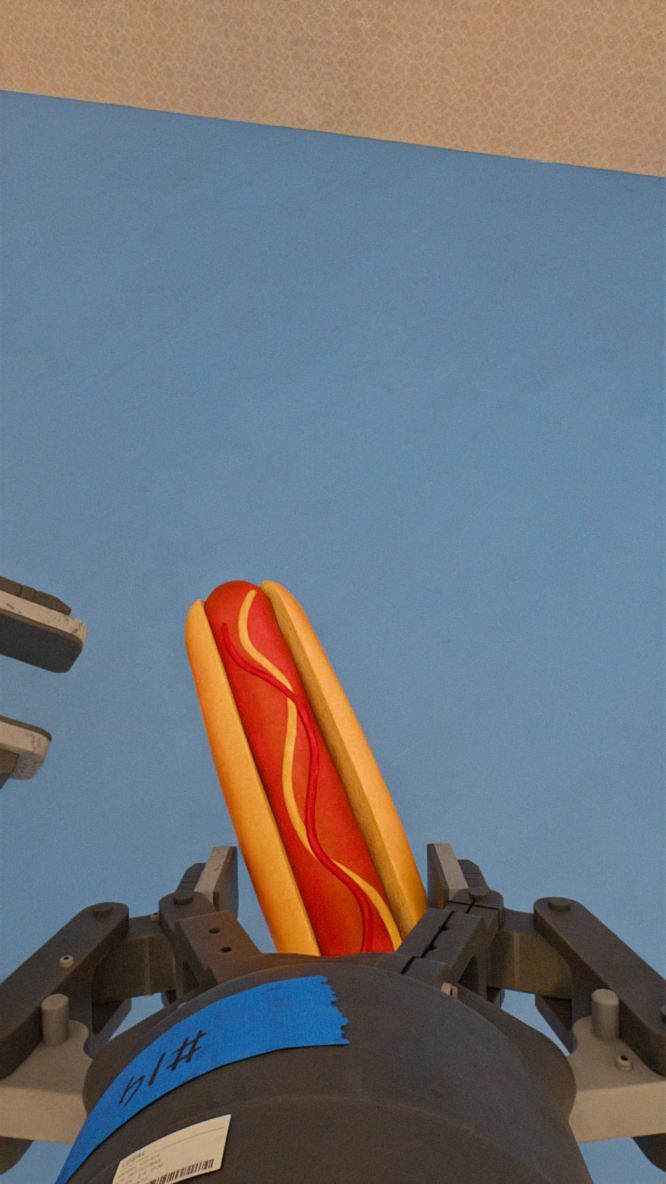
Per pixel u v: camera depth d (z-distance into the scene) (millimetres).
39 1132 136
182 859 364
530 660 409
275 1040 93
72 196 635
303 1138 77
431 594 431
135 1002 334
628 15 537
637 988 150
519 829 365
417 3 568
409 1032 97
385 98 631
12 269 590
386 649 415
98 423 506
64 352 542
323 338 539
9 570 451
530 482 468
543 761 381
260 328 546
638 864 355
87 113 698
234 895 231
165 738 395
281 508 466
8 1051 139
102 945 175
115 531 462
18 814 378
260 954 153
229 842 367
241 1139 78
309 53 619
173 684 410
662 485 463
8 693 411
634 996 147
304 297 561
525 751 384
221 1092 87
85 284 578
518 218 598
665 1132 135
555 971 182
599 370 513
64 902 356
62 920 352
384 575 439
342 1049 92
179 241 600
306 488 473
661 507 455
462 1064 95
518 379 512
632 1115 134
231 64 644
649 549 441
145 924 193
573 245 579
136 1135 86
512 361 520
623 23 541
